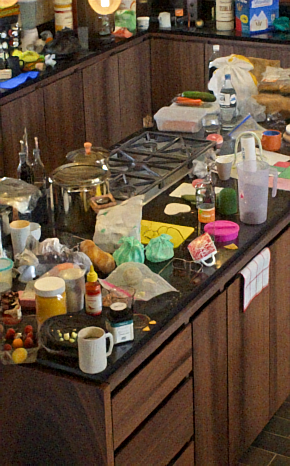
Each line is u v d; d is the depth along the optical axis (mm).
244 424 4452
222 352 4141
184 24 8100
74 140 7321
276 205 4616
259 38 7568
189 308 3821
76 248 4287
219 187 4850
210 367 4058
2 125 6574
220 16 7827
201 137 5536
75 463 3507
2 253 4275
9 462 3677
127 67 7821
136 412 3563
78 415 3433
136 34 7871
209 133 5592
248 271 4229
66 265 3922
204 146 5399
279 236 4539
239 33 7731
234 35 7679
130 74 7873
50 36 7762
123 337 3538
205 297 3929
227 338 4170
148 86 8139
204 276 3992
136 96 7997
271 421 4864
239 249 4208
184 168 5095
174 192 4817
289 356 4831
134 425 3563
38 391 3497
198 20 7928
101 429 3398
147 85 8123
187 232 4376
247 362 4387
